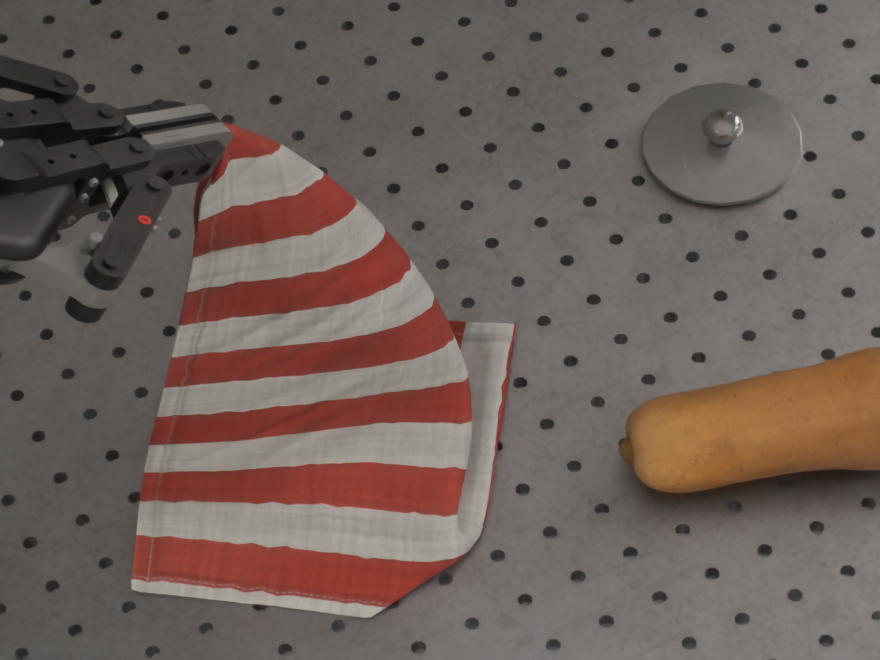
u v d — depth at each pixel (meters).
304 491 1.056
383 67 1.187
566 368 1.103
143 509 1.050
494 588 1.056
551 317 1.115
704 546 1.057
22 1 1.224
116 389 1.117
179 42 1.204
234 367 0.971
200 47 1.202
